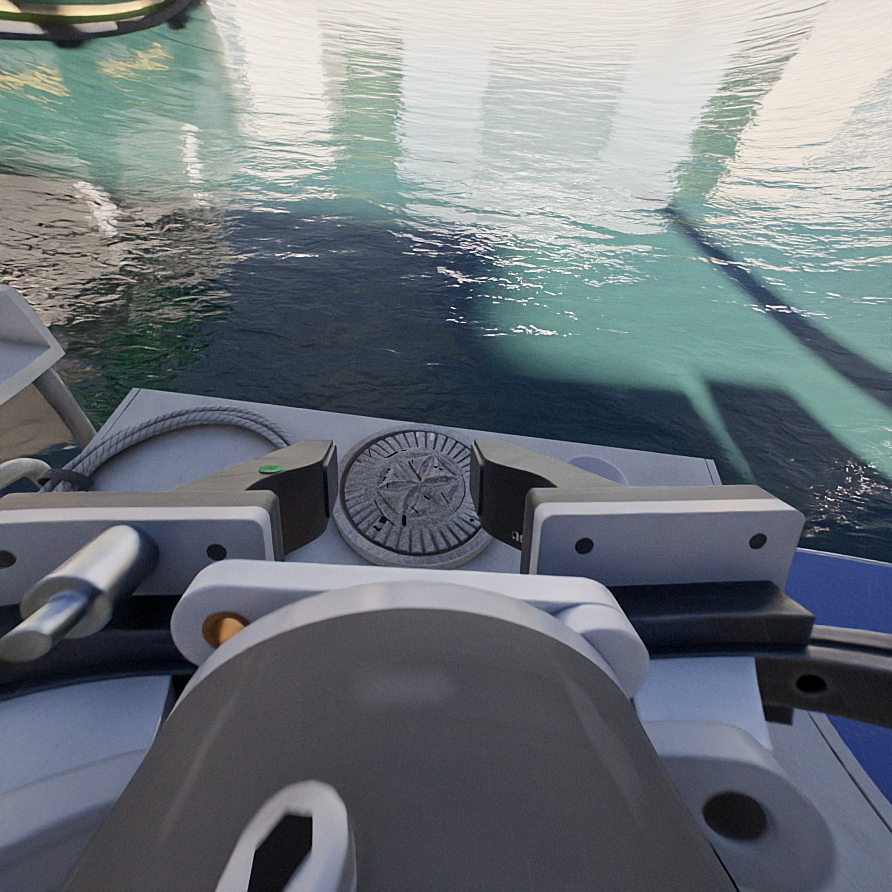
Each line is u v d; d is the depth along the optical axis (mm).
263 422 744
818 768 509
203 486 106
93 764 53
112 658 67
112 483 676
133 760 52
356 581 56
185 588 73
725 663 70
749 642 73
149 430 718
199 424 750
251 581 54
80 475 643
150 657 67
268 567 57
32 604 58
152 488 675
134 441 709
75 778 52
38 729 61
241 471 116
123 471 691
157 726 59
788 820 56
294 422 779
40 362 731
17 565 70
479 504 133
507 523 126
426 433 749
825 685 73
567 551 75
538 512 75
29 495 76
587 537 74
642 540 75
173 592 73
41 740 59
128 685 64
